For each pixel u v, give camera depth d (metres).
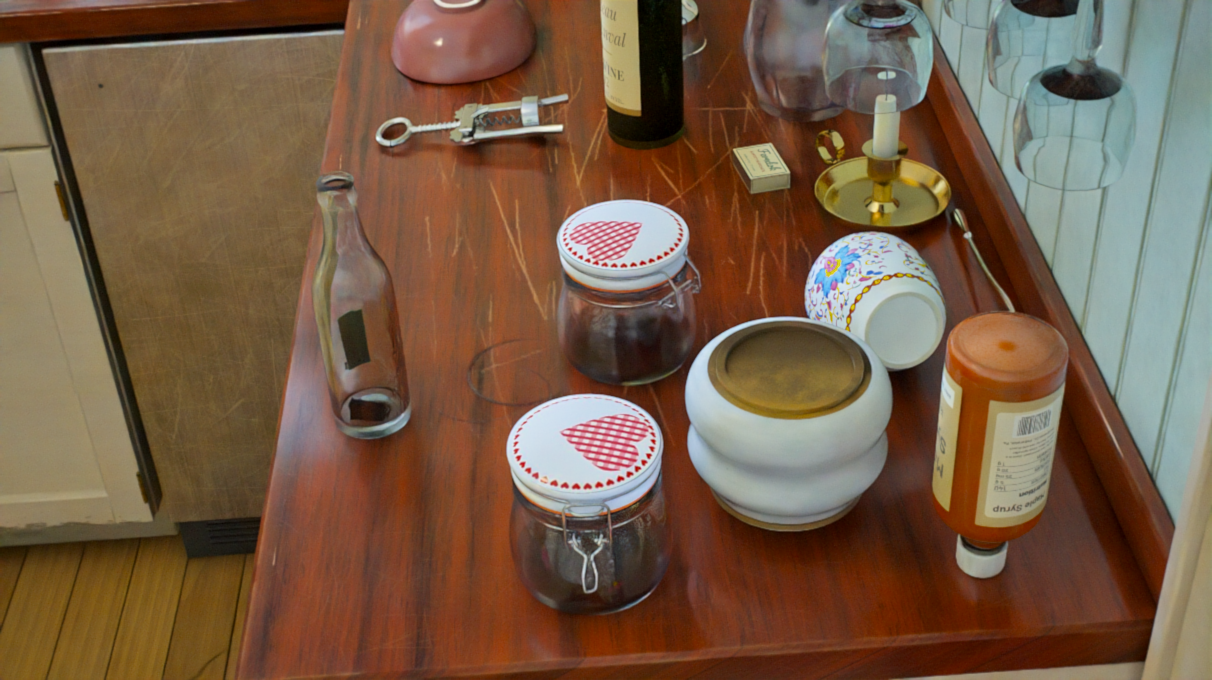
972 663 1.063
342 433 1.241
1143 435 1.113
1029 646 1.056
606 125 1.607
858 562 1.105
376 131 1.619
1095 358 1.206
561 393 1.268
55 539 2.499
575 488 1.010
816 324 1.134
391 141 1.580
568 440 1.041
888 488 1.163
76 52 1.930
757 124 1.596
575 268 1.219
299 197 2.062
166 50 1.934
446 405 1.263
